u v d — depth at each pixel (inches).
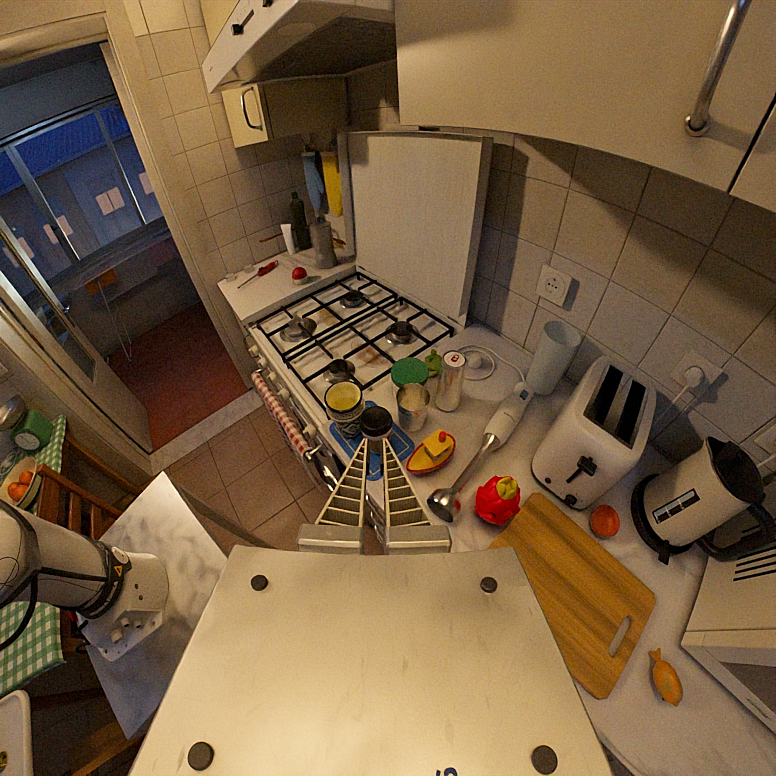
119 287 85.80
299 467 62.87
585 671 11.50
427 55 10.17
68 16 13.53
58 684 28.31
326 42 13.71
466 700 2.00
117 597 12.01
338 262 48.94
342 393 24.69
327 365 32.36
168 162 32.44
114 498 56.51
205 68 17.80
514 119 9.55
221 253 47.41
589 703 10.48
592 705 10.35
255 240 50.27
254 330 41.14
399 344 36.20
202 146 34.35
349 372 31.38
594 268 20.18
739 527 12.24
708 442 13.15
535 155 18.79
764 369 11.16
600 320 21.99
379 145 29.60
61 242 68.70
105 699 28.68
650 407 16.10
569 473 17.76
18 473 28.34
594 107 6.85
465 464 23.16
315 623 2.89
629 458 14.03
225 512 56.31
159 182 36.44
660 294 16.29
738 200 9.06
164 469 63.76
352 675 2.31
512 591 3.20
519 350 31.36
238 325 58.09
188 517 19.86
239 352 61.89
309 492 58.86
